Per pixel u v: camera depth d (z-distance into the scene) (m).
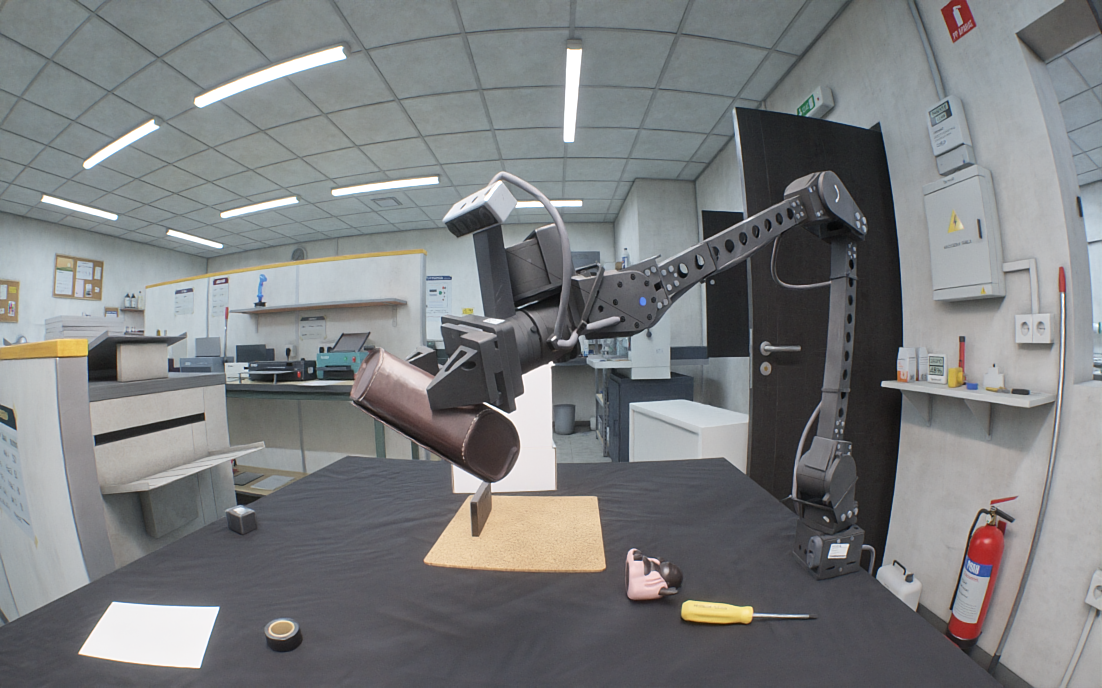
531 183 4.432
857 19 1.379
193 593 0.460
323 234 5.755
